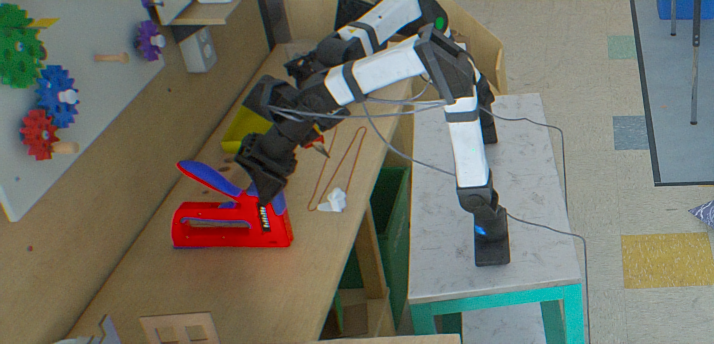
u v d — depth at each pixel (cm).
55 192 155.0
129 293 166.5
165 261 175.0
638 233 315.0
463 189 177.4
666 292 287.6
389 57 161.9
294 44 265.1
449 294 172.6
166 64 196.8
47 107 144.8
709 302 284.1
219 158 208.6
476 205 179.3
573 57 441.0
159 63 187.4
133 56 176.9
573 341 186.7
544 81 416.6
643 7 502.4
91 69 162.0
